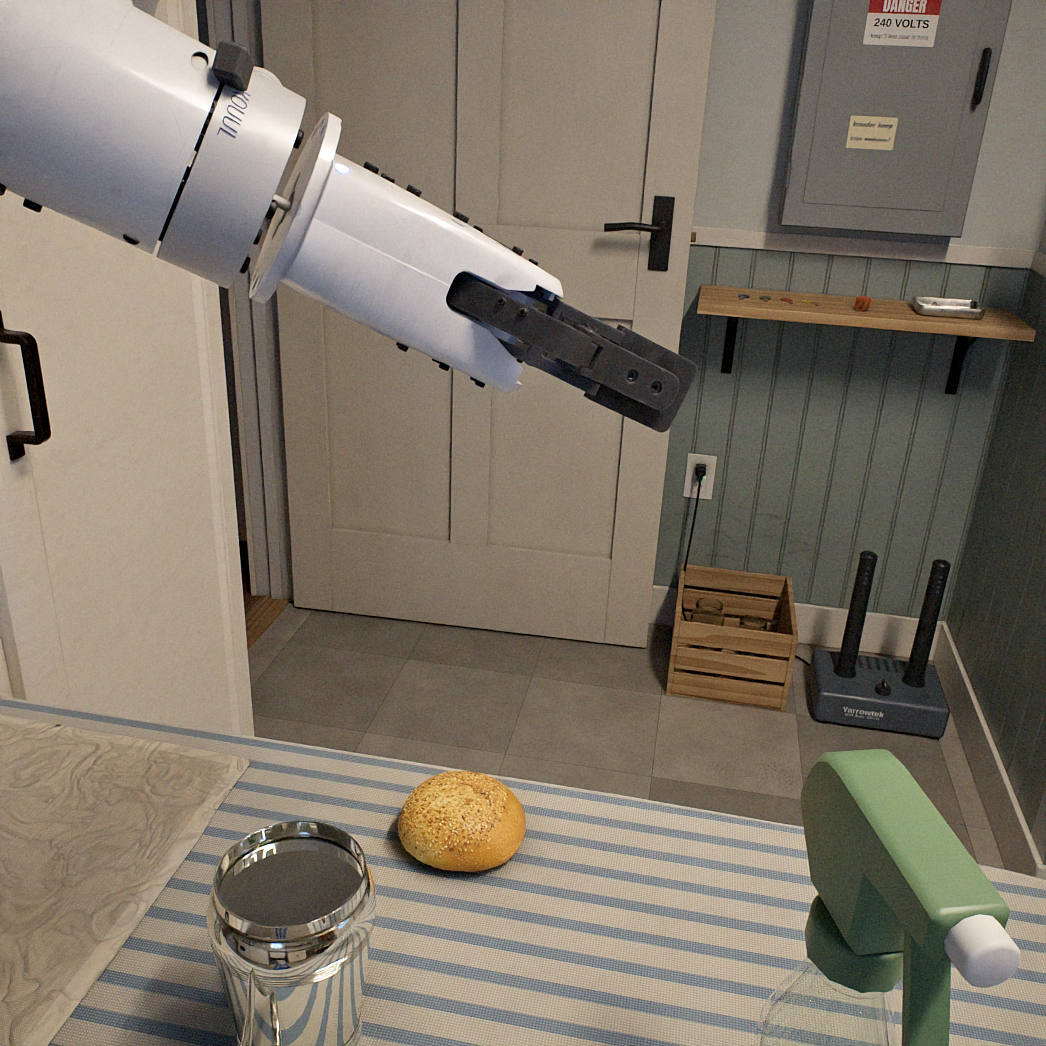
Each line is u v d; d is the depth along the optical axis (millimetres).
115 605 975
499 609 2500
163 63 325
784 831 627
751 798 1982
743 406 2348
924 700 2179
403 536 2467
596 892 572
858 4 1899
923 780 2059
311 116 2096
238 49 328
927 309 2036
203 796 631
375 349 2293
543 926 548
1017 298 2143
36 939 524
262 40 2051
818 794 363
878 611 2487
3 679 842
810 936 362
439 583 2497
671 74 1958
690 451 2416
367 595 2544
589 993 509
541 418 2297
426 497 2423
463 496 2391
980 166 2058
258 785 645
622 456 2288
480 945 534
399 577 2508
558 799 645
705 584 2496
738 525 2467
